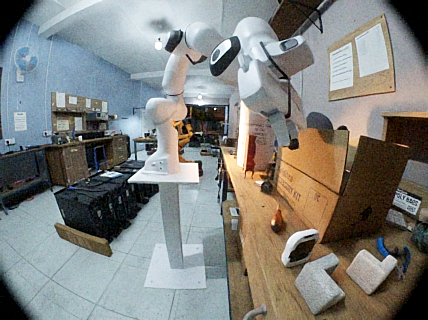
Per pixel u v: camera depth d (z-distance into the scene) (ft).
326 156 0.742
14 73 2.768
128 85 14.394
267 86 0.487
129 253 3.291
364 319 0.211
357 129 1.989
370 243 0.600
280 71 0.683
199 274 2.934
